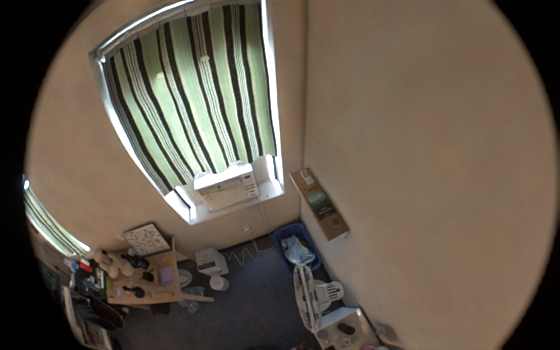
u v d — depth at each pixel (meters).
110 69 0.330
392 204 0.541
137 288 0.788
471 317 0.165
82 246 0.683
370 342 0.779
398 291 0.576
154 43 0.408
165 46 0.421
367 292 0.878
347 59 0.487
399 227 0.528
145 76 0.476
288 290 1.611
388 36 0.295
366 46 0.383
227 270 1.704
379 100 0.447
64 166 0.308
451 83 0.210
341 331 0.825
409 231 0.481
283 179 1.359
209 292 1.536
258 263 1.817
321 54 0.603
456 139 0.254
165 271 1.009
